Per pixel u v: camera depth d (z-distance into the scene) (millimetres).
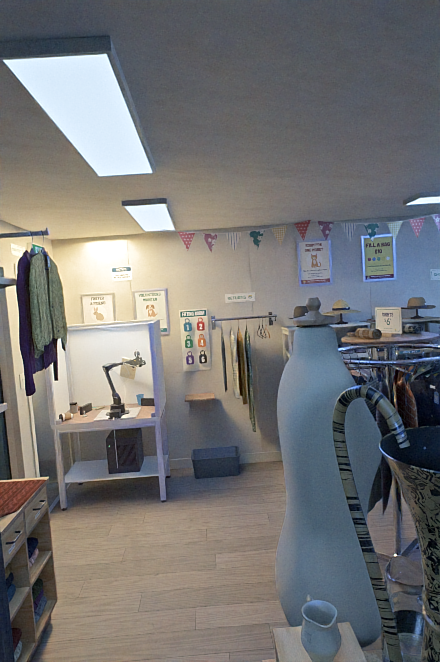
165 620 2565
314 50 1366
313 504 1043
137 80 1473
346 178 2972
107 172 2338
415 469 338
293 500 1112
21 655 2229
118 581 2958
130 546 3375
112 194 2958
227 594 2752
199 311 4754
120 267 4713
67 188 2733
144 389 4616
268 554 3145
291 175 2777
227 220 4266
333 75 1533
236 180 2825
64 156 2156
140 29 1200
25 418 3697
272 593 2732
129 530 3615
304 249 4750
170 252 4719
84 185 2692
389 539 3225
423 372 2840
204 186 2919
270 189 3131
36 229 4032
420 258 4794
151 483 4526
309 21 1218
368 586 1032
